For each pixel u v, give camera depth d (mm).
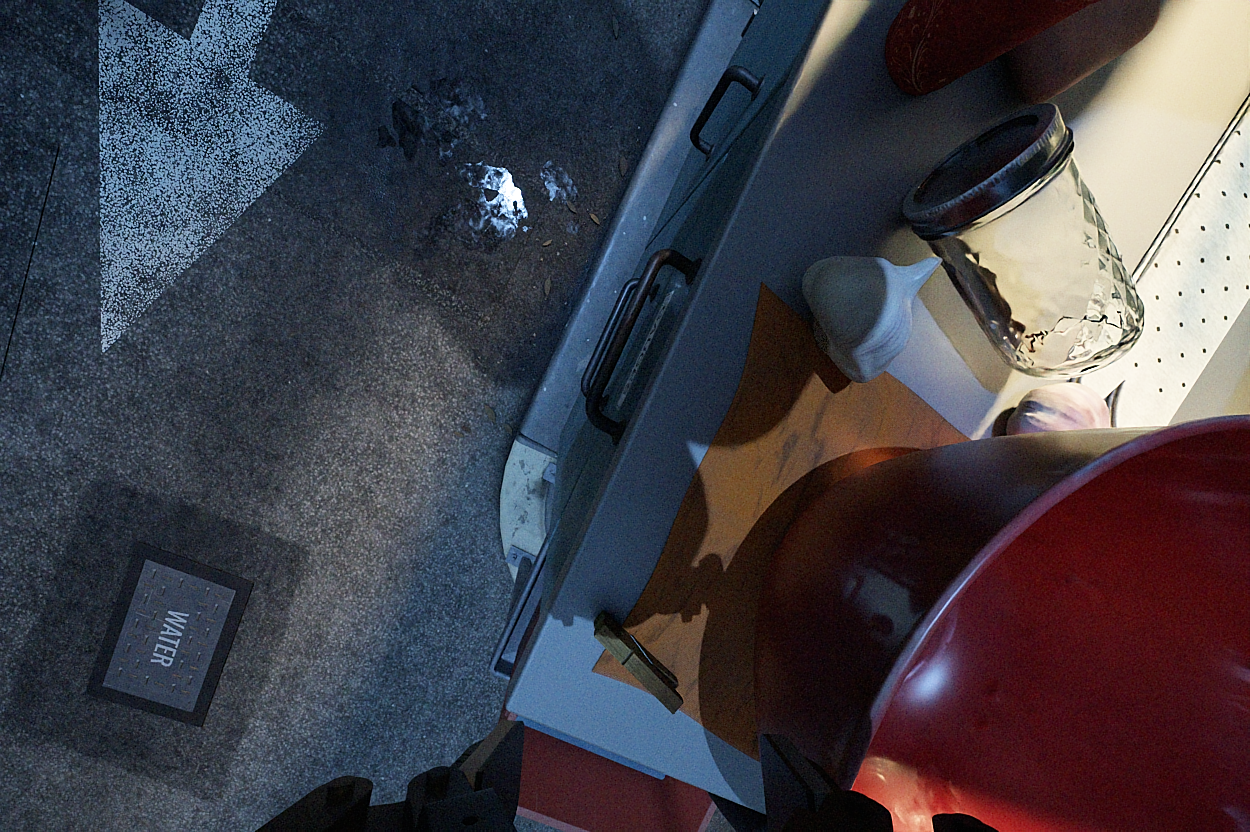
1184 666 208
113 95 951
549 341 1148
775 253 250
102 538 1050
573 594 256
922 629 111
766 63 429
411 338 1098
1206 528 184
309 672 1157
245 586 1106
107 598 1066
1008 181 194
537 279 1126
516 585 920
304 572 1126
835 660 136
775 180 245
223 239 1014
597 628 248
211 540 1085
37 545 1032
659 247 650
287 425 1080
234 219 1013
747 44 698
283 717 1161
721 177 395
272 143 1004
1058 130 189
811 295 228
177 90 966
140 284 1001
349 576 1143
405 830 76
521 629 736
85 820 1119
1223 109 282
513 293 1121
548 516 1048
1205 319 290
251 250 1025
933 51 217
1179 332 288
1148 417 292
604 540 255
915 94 249
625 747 272
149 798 1135
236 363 1048
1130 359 285
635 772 641
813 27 250
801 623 163
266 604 1122
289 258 1038
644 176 989
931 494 149
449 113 1052
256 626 1124
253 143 999
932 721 274
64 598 1053
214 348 1038
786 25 413
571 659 260
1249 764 191
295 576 1124
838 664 134
